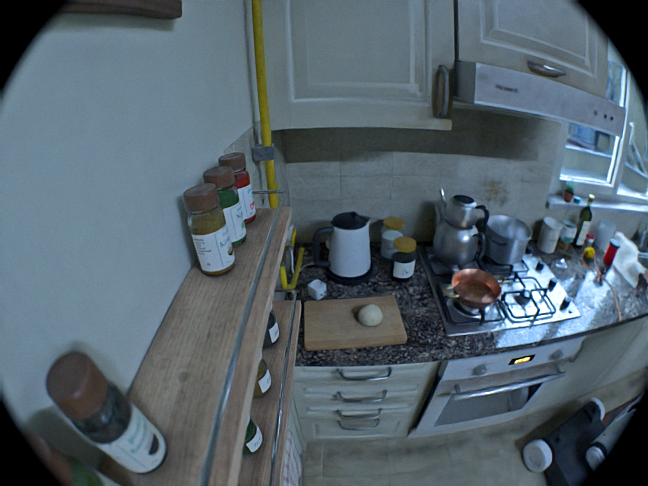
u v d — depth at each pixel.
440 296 1.029
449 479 1.148
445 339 0.875
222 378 0.237
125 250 0.240
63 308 0.157
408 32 0.627
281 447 0.356
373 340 0.878
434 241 1.152
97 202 0.200
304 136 1.117
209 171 0.368
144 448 0.145
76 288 0.174
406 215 1.279
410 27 0.619
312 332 0.916
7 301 0.106
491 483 1.066
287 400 0.422
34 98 0.115
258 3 0.488
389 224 1.170
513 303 0.961
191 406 0.211
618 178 1.120
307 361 0.847
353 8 0.602
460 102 1.007
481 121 1.038
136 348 0.244
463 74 0.644
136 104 0.238
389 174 1.185
